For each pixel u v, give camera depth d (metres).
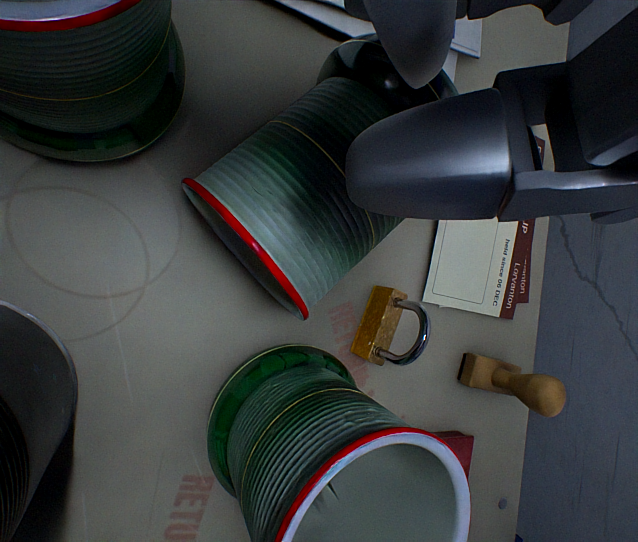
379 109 0.148
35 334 0.155
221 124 0.200
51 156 0.154
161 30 0.116
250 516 0.135
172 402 0.198
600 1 0.389
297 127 0.145
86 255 0.177
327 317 0.237
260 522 0.124
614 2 0.376
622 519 0.339
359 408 0.144
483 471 0.313
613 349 0.355
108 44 0.095
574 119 0.066
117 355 0.185
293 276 0.139
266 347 0.220
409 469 0.167
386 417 0.139
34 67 0.094
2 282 0.163
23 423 0.114
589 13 0.398
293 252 0.136
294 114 0.151
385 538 0.163
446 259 0.273
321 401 0.152
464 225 0.279
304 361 0.200
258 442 0.150
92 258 0.178
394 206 0.075
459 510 0.140
